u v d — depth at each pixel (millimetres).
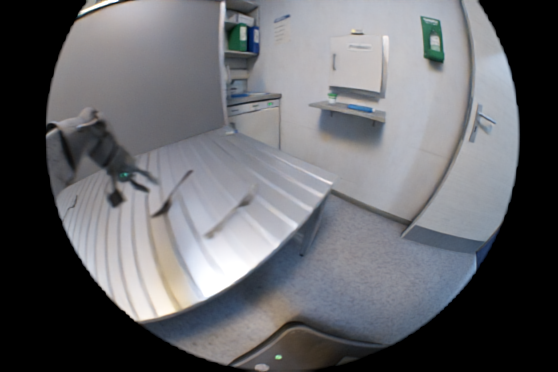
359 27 645
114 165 113
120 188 238
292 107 1268
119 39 213
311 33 894
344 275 497
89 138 59
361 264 539
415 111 581
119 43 224
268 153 546
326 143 1126
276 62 1230
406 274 325
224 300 340
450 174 354
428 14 272
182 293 78
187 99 623
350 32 701
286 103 1304
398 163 733
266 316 280
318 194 343
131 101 382
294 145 1393
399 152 716
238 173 419
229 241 206
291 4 885
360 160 946
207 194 321
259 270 572
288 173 425
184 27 460
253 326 207
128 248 96
